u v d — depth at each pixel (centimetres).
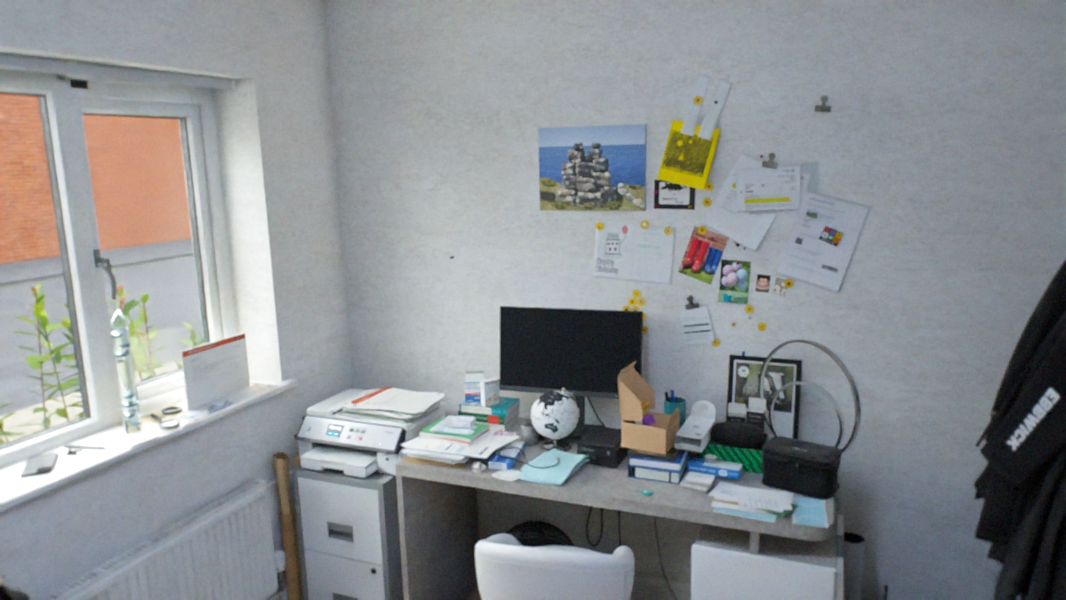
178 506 247.5
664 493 231.0
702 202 261.6
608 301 281.6
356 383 333.1
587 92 270.0
